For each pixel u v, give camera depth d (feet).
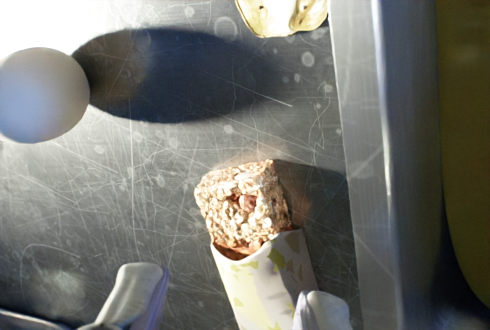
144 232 0.995
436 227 0.621
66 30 0.868
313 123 0.742
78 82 0.823
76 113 0.829
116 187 0.976
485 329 0.676
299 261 0.815
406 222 0.531
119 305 0.430
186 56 0.787
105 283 1.117
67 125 0.826
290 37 0.703
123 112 0.890
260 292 0.832
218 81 0.781
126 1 0.792
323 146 0.751
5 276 1.283
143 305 0.433
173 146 0.873
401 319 0.556
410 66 0.499
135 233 1.007
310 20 0.676
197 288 0.996
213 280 0.968
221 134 0.820
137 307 0.427
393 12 0.453
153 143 0.890
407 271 0.547
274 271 0.804
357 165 0.497
